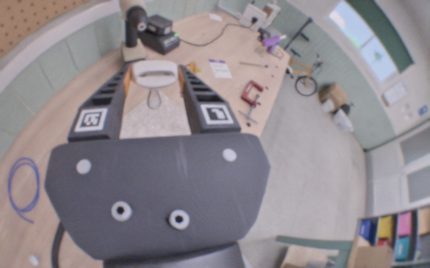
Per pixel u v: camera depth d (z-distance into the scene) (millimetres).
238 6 1116
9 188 188
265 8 1049
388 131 1971
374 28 1079
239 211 50
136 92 424
